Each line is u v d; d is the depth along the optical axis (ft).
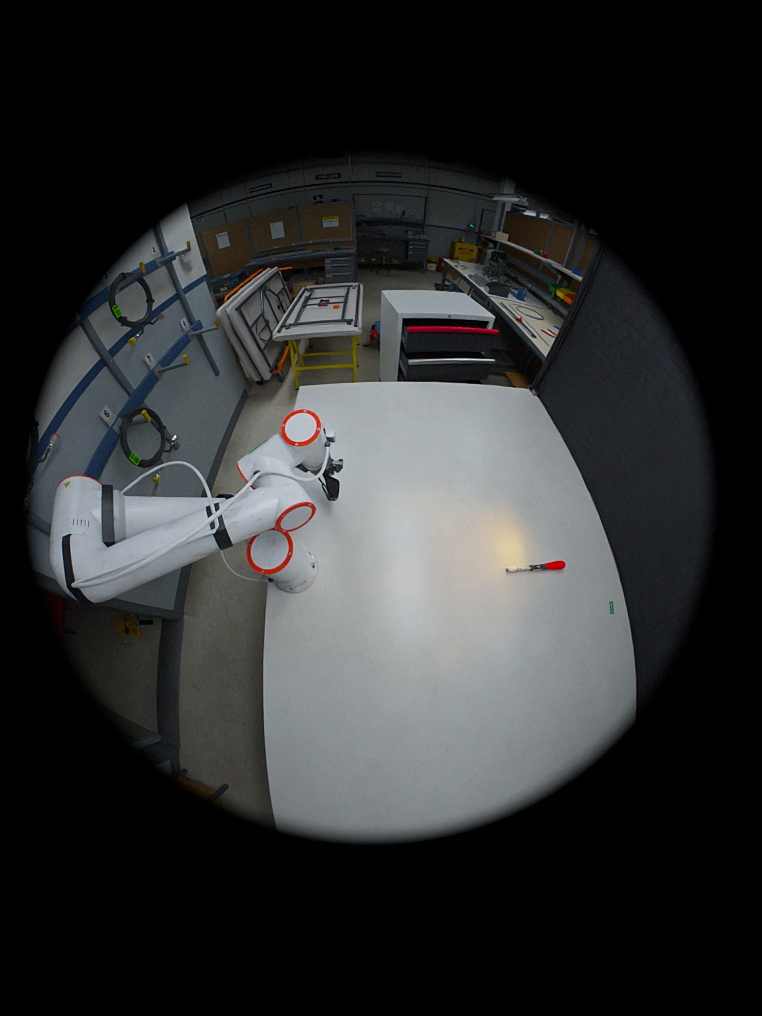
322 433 1.549
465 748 1.512
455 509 2.674
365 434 3.205
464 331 4.363
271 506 1.272
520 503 2.706
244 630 4.211
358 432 3.223
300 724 1.649
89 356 1.979
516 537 2.501
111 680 3.202
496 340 6.988
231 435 6.679
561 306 4.883
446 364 4.859
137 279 2.058
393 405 3.488
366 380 7.809
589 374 2.495
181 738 2.913
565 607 2.095
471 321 5.189
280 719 1.660
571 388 2.899
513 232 6.045
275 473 1.359
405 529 2.564
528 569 2.322
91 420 2.286
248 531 1.219
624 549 2.167
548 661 1.847
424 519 2.618
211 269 9.669
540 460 3.030
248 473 1.428
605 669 1.698
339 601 2.211
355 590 2.263
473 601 2.192
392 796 1.293
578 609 2.069
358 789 1.336
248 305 5.473
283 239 9.045
